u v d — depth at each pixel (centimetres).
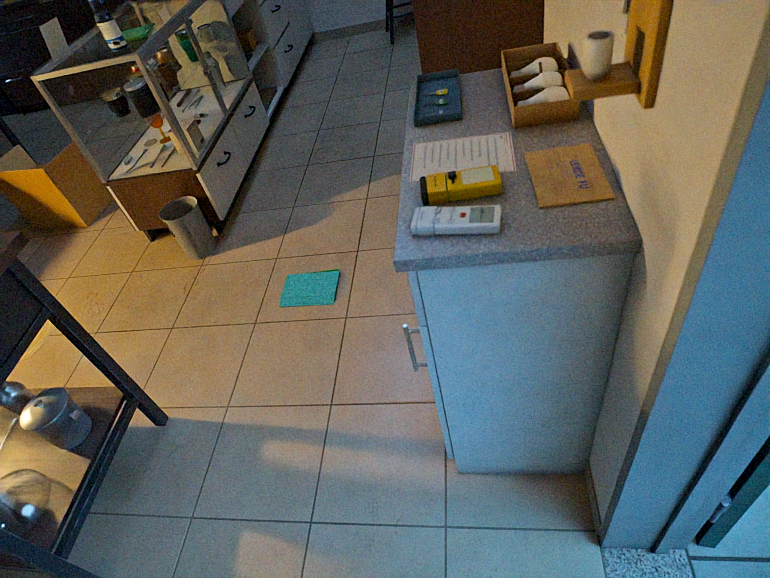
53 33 205.8
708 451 88.0
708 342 67.1
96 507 167.9
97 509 167.3
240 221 268.6
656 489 100.9
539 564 129.1
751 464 94.8
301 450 166.7
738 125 47.4
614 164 91.3
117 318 234.5
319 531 147.0
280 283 227.0
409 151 110.8
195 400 190.8
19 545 124.5
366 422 168.8
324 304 211.1
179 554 151.0
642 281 80.3
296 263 234.3
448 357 108.5
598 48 68.1
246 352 202.5
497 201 92.4
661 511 108.5
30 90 453.2
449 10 157.4
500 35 161.2
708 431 83.2
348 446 164.1
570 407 117.9
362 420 169.6
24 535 141.5
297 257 237.2
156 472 172.5
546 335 99.8
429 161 106.2
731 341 66.5
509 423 126.0
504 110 114.4
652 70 65.5
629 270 85.2
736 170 48.6
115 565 152.6
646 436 86.3
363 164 281.9
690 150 58.6
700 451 88.2
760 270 57.2
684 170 60.7
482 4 155.2
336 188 270.8
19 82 448.4
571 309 93.7
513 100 111.1
